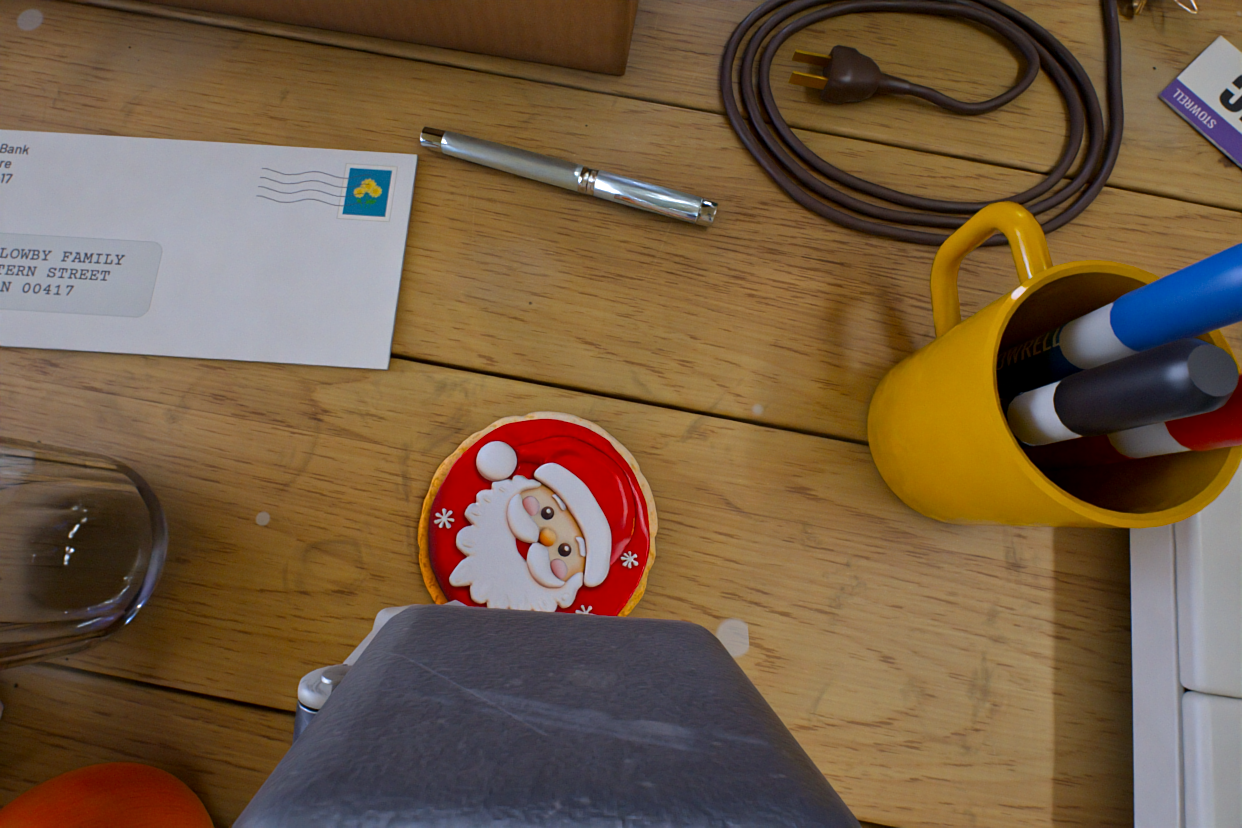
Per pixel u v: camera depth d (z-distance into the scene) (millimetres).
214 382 282
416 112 313
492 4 286
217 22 322
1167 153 318
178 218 296
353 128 310
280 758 251
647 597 267
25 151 301
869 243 304
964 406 202
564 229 301
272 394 282
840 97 311
